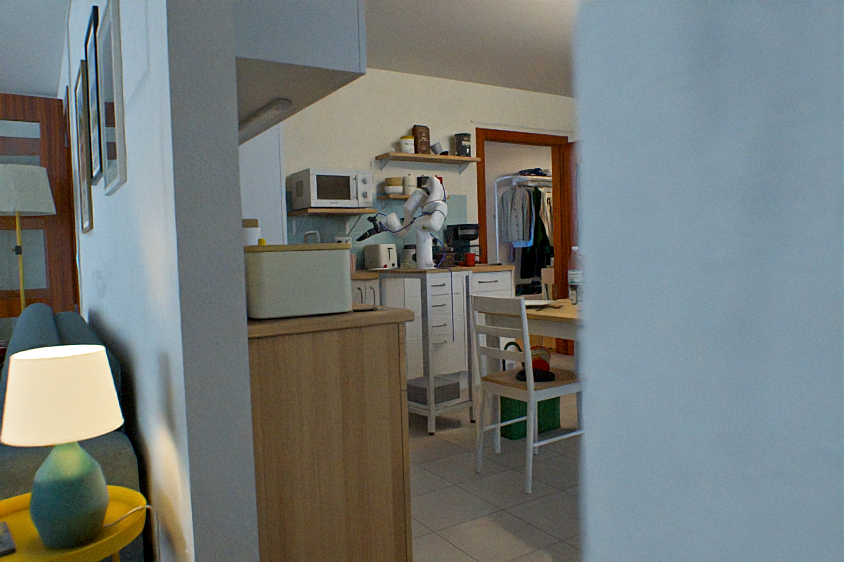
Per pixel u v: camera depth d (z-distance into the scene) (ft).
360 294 13.399
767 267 0.705
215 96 3.705
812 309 0.665
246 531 3.874
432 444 10.952
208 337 3.722
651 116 0.826
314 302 4.603
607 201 0.898
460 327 14.842
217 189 3.727
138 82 4.532
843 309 0.638
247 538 3.878
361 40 4.599
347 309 4.739
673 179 0.803
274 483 4.356
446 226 16.840
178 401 3.838
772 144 0.692
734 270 0.739
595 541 0.952
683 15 0.776
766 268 0.706
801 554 0.687
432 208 12.053
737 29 0.717
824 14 0.636
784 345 0.693
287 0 4.283
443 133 16.710
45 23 11.661
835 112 0.634
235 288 3.801
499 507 8.195
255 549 3.907
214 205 3.720
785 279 0.688
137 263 5.048
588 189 0.927
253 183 8.330
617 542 0.915
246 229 6.689
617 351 0.897
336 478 4.611
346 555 4.671
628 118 0.858
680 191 0.795
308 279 4.575
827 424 0.657
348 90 15.185
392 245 14.770
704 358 0.779
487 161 24.968
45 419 3.615
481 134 17.348
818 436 0.666
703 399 0.783
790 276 0.683
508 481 9.098
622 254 0.880
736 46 0.720
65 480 3.780
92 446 4.925
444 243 16.820
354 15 4.558
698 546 0.799
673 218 0.806
